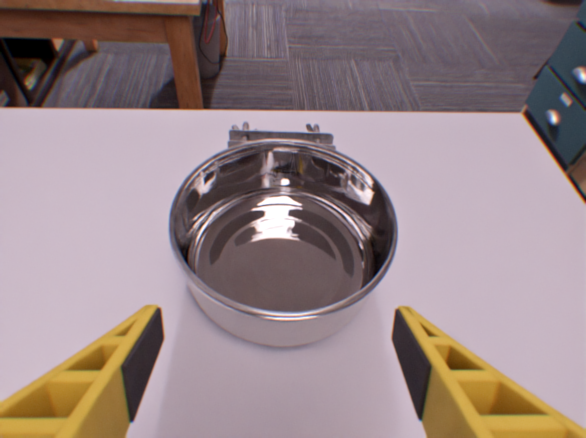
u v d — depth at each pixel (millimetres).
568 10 2763
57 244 330
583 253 364
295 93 1910
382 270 256
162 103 1788
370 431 259
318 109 1844
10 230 336
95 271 317
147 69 1947
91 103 1752
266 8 2450
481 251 358
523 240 369
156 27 885
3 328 284
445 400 89
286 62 2078
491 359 295
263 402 265
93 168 387
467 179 415
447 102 1955
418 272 339
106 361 104
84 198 363
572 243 371
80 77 1867
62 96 1769
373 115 473
